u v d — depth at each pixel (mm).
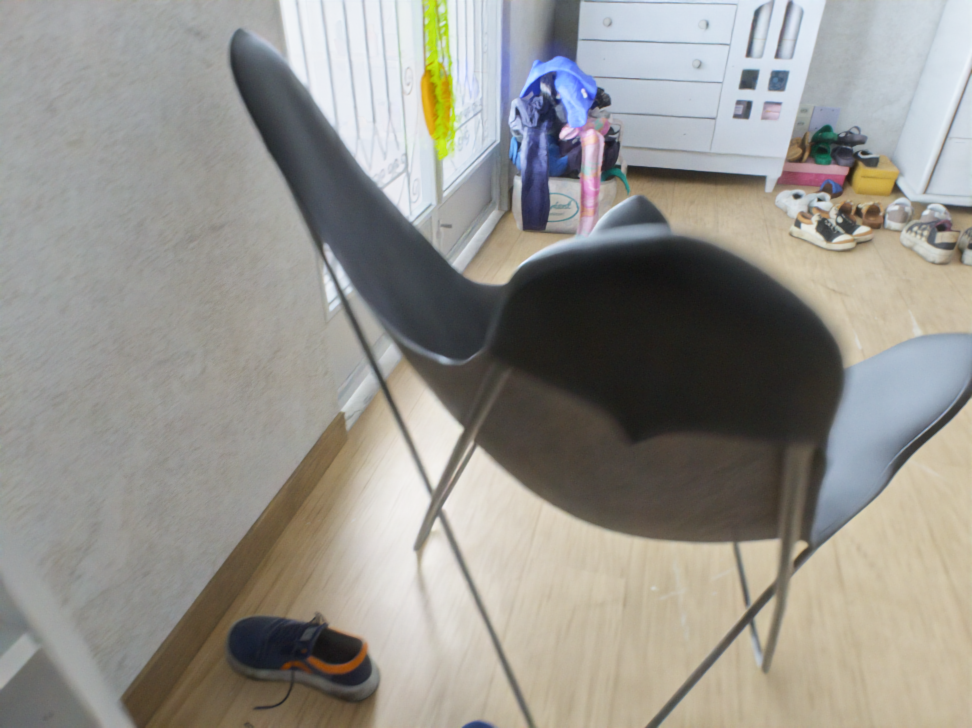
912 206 2797
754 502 472
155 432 909
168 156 854
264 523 1207
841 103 3011
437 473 1421
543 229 2413
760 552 1234
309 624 1012
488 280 2217
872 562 1213
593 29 2772
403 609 1134
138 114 796
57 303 727
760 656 1040
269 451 1209
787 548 486
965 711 980
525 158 2304
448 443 1505
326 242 766
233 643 1029
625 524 655
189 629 1034
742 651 1064
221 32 916
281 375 1209
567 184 2430
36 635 389
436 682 1022
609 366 321
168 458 943
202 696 1006
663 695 1003
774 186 3029
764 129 2797
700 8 2624
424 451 1482
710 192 2963
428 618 1119
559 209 2477
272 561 1223
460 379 539
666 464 465
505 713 981
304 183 794
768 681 1021
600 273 270
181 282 914
